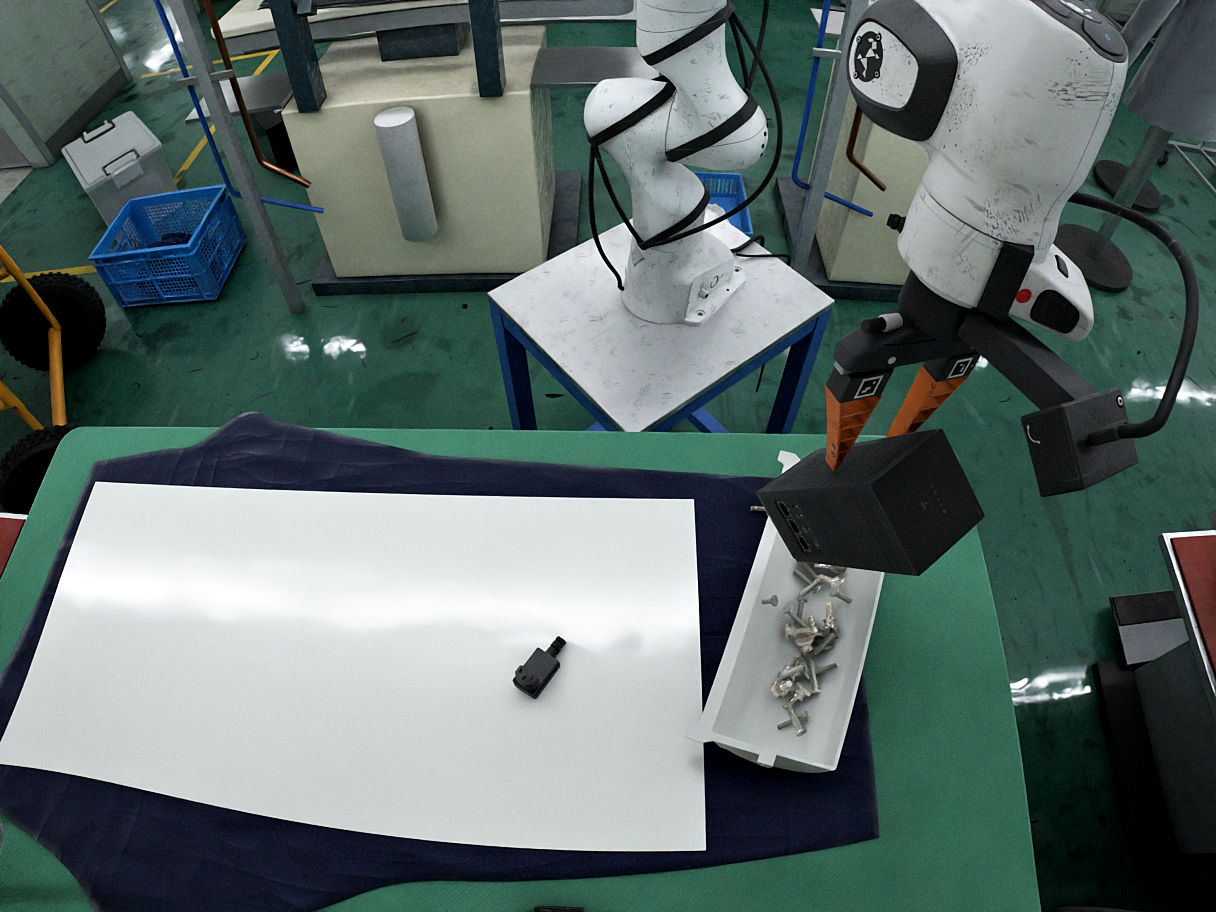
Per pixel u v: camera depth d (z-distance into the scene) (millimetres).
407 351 2161
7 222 2698
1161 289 2457
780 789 653
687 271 1092
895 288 2270
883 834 623
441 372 2113
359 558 789
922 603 767
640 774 662
